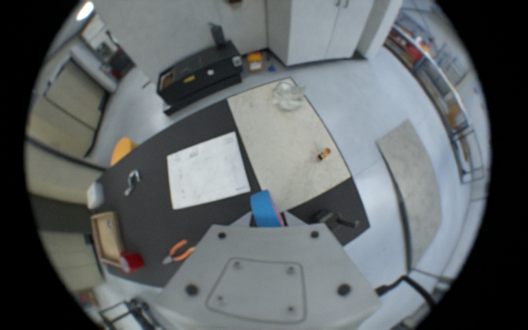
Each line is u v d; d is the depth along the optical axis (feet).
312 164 1.317
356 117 4.330
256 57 4.745
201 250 0.205
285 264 0.173
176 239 1.181
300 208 1.201
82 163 2.504
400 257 2.289
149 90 6.174
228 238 0.255
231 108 1.619
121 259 0.819
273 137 1.446
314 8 2.412
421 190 2.749
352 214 1.110
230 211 1.251
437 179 2.797
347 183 1.218
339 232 1.072
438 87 4.323
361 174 3.682
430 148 3.389
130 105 6.105
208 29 3.610
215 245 0.227
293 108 1.479
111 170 1.573
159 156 1.523
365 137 4.051
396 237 2.684
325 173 1.275
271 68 5.250
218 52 4.072
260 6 3.250
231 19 3.530
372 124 4.179
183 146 1.526
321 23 3.009
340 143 4.083
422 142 3.434
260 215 0.469
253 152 1.414
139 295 2.438
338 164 1.287
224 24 3.650
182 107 5.103
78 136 3.929
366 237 2.995
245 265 0.175
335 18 2.763
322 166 1.300
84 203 2.960
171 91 4.137
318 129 1.429
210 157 1.444
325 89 4.837
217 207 1.273
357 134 4.118
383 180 3.490
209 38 4.009
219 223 1.220
